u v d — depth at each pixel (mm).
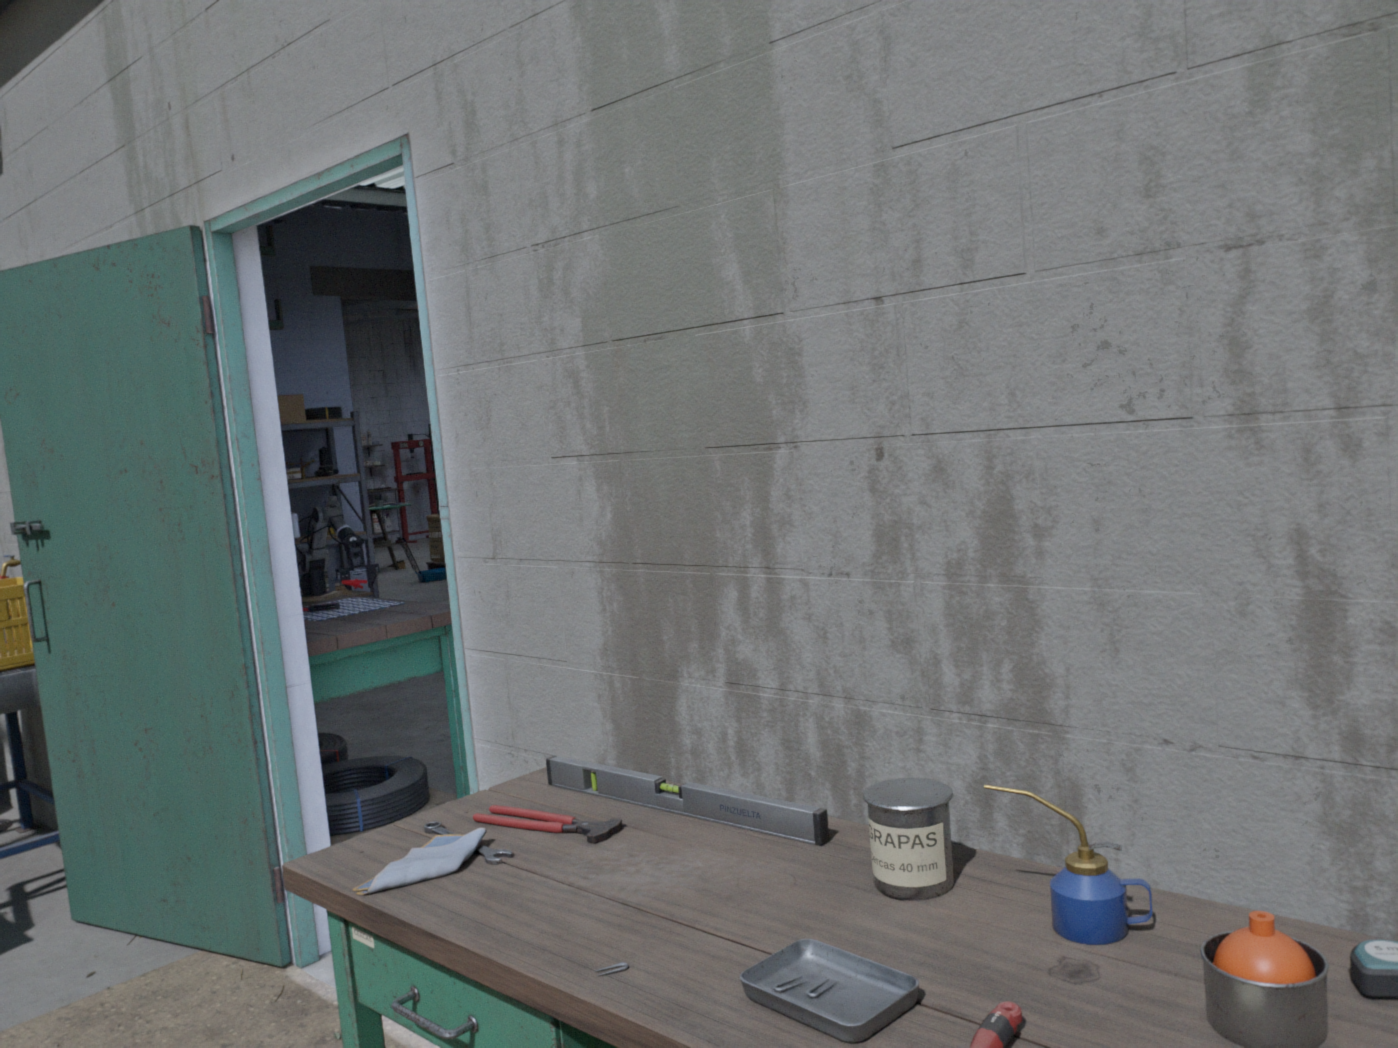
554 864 1646
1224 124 1259
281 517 3162
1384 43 1148
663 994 1244
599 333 2001
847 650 1712
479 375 2256
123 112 3264
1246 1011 1044
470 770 2456
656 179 1861
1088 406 1407
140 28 3121
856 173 1595
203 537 3096
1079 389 1412
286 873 1736
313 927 3193
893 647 1654
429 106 2258
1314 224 1212
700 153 1789
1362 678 1234
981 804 1586
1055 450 1445
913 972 1245
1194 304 1307
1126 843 1445
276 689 3114
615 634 2073
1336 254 1201
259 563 3079
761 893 1485
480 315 2230
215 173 2922
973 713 1576
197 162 2982
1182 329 1318
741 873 1555
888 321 1590
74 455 3322
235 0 2740
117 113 3294
